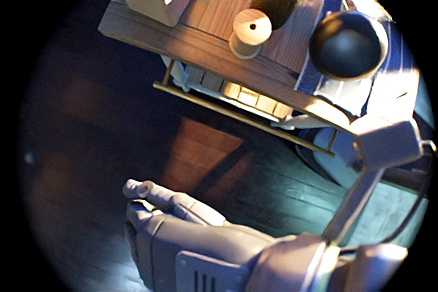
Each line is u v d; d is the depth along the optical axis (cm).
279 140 122.0
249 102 94.9
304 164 125.3
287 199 127.1
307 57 34.0
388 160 7.0
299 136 116.3
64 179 113.3
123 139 113.9
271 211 127.1
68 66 105.7
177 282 9.4
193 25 32.0
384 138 7.1
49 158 110.9
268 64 33.8
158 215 11.7
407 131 6.5
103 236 119.6
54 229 116.2
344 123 36.3
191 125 116.4
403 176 68.0
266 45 33.4
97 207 117.2
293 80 34.5
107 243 120.4
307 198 128.3
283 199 126.9
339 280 6.1
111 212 118.3
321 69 31.4
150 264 10.3
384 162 7.1
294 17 33.2
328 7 33.2
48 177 112.1
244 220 126.2
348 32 24.4
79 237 118.3
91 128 111.4
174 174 118.9
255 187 124.2
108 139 113.1
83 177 114.3
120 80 109.8
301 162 125.0
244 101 94.6
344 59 27.7
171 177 119.0
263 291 6.7
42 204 113.6
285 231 129.8
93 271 121.9
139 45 32.9
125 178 116.7
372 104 35.7
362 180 7.6
